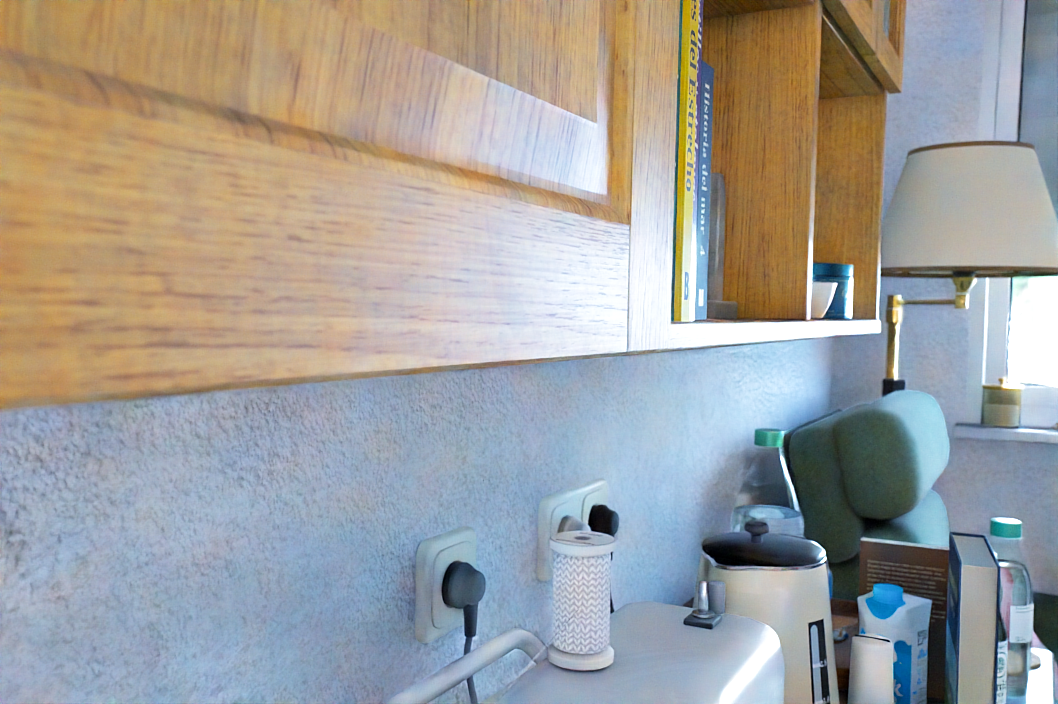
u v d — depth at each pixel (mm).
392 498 784
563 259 467
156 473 576
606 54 516
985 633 929
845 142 1448
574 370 1077
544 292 451
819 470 1625
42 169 226
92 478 538
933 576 1171
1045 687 1220
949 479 2252
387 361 346
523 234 431
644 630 511
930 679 1176
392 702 402
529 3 430
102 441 542
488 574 926
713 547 970
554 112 457
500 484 940
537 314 446
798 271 1032
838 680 1185
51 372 230
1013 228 1650
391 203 344
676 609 548
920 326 2269
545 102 447
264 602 660
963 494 2240
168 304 259
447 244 377
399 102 356
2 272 219
